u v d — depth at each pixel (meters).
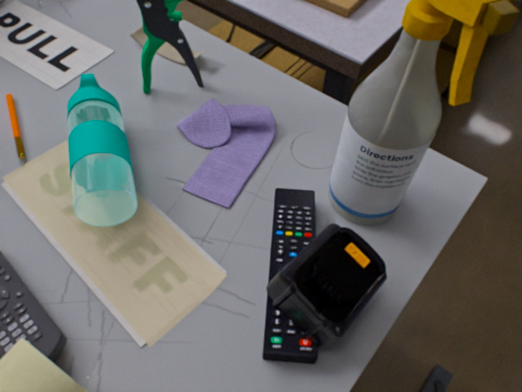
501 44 2.261
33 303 0.441
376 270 0.429
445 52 1.845
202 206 0.543
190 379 0.427
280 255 0.481
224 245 0.512
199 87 0.668
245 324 0.458
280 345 0.426
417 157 0.439
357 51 0.726
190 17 2.331
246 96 0.659
